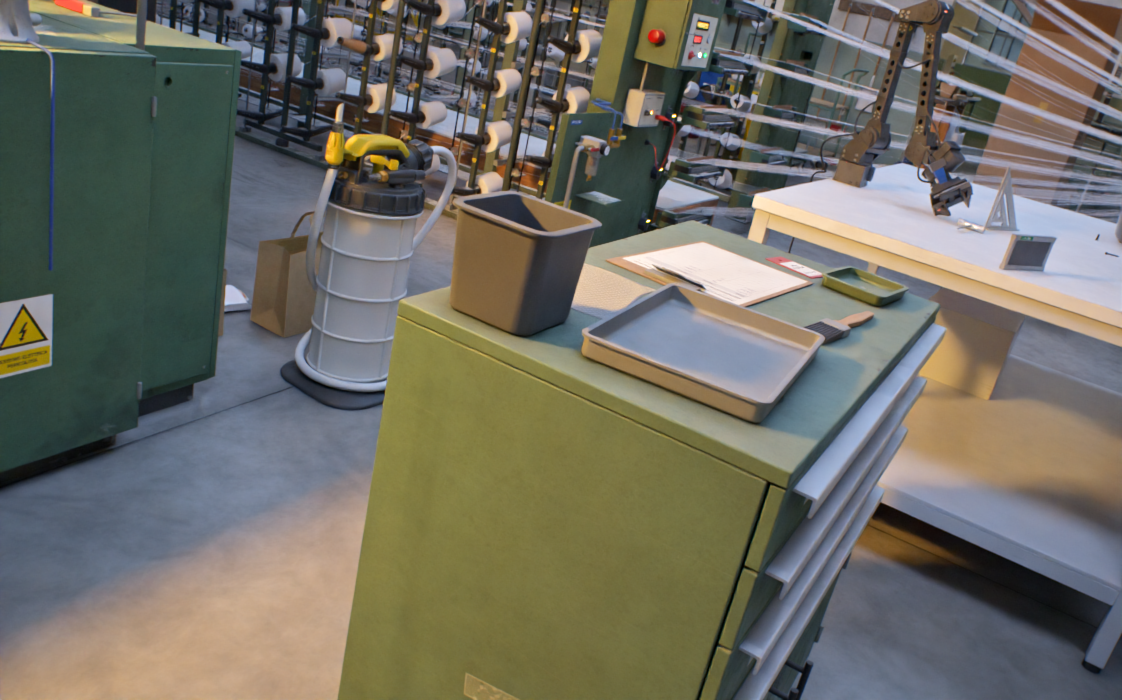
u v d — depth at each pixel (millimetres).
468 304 1091
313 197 4530
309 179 4825
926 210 2765
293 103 6261
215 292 2394
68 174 1814
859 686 1970
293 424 2479
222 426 2393
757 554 937
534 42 4310
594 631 1059
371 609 1240
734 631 969
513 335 1074
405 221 2549
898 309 1556
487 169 5184
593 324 1077
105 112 1834
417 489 1152
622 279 1372
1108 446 2984
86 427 2062
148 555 1876
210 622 1740
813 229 2339
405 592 1201
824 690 1934
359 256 2522
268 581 1881
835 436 1068
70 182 1824
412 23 15293
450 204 4735
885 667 2050
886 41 10515
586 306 1223
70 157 1805
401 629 1219
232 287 3116
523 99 4402
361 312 2587
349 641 1276
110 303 2001
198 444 2291
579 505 1033
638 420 972
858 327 1406
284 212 4204
